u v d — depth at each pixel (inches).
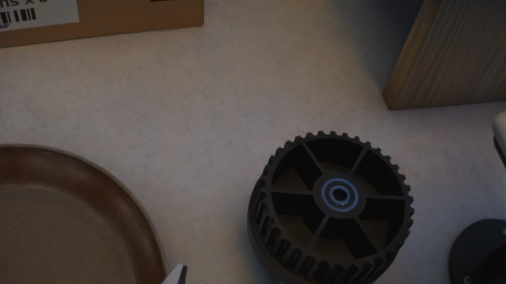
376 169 11.42
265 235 10.64
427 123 15.66
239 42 17.51
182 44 17.24
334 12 19.08
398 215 10.59
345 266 9.31
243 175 13.92
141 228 11.75
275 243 9.92
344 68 17.05
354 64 17.22
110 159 13.94
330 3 19.44
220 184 13.67
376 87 16.56
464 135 15.43
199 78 16.23
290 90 16.17
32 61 16.23
